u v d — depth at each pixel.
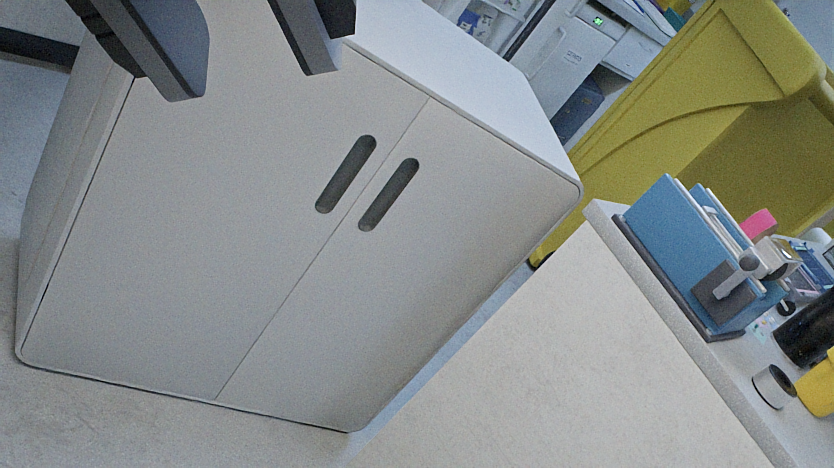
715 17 2.777
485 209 1.419
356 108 1.176
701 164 2.793
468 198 1.386
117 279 1.336
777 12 2.550
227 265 1.373
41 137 1.846
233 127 1.150
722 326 1.199
